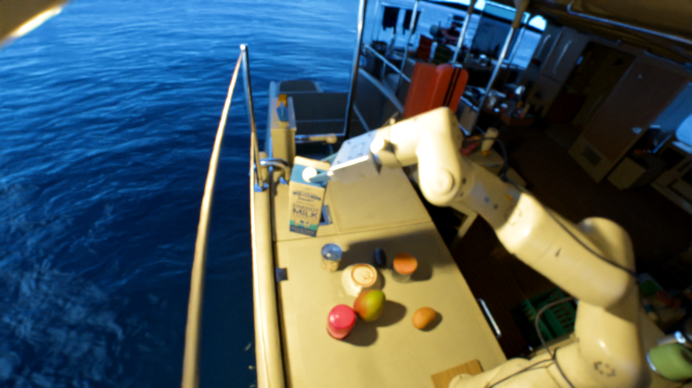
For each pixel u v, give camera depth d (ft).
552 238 0.929
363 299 2.560
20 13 0.235
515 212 1.140
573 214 9.449
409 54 18.683
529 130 15.488
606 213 9.820
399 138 1.304
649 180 11.587
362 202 4.127
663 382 2.333
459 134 1.222
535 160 12.453
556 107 15.620
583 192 10.842
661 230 9.408
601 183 11.798
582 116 17.599
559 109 15.833
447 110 1.192
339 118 17.872
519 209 1.117
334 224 3.740
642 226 9.449
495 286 6.624
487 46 13.104
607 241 0.908
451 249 5.530
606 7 3.595
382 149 1.345
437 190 1.156
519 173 11.210
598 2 3.415
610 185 11.799
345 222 3.782
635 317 0.897
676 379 2.247
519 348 5.339
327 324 2.452
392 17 16.490
